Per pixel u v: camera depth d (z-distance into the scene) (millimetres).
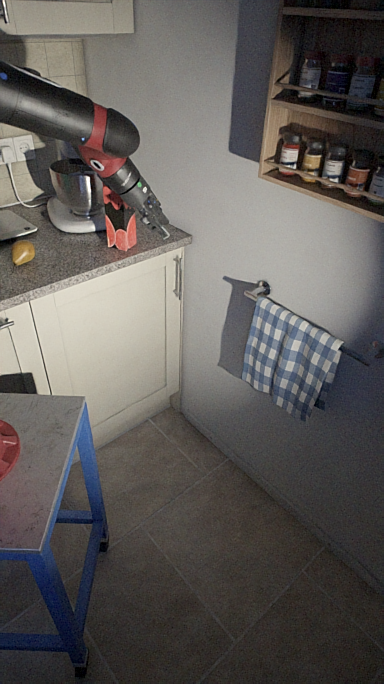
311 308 1188
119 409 1731
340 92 852
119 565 1480
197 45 1131
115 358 1568
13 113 721
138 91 1380
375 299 1027
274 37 961
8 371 1285
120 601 1392
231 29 1036
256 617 1369
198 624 1348
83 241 1390
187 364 1823
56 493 869
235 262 1349
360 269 1026
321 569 1492
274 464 1622
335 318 1139
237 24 1019
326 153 971
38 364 1337
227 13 1027
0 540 789
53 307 1270
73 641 1074
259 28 980
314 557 1525
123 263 1312
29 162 1579
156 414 2025
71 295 1292
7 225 1424
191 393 1895
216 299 1496
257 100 1059
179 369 1864
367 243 986
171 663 1266
